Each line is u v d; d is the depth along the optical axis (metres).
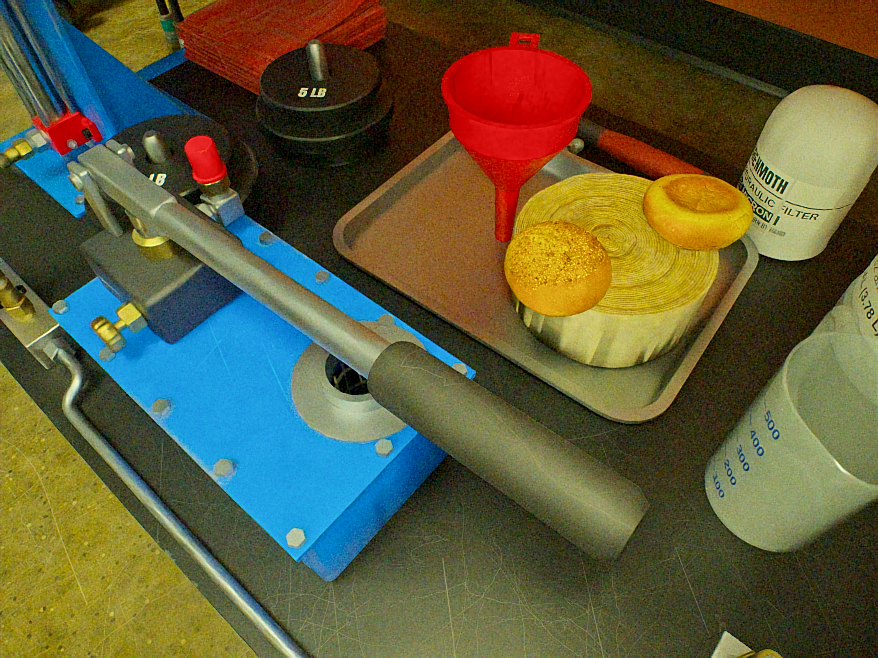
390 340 0.341
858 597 0.364
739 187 0.533
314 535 0.291
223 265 0.275
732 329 0.488
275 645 0.348
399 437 0.321
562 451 0.196
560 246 0.406
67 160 0.600
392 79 0.714
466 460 0.208
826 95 0.459
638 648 0.351
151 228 0.314
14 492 0.594
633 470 0.418
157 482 0.419
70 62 0.521
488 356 0.477
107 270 0.343
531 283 0.404
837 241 0.545
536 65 0.463
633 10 1.051
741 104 0.963
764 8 0.916
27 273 0.540
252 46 0.669
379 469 0.310
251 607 0.359
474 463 0.205
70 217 0.583
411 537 0.394
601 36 1.096
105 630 0.517
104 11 1.201
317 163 0.603
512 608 0.366
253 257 0.273
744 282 0.485
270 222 0.572
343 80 0.585
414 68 0.727
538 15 1.146
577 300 0.401
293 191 0.598
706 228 0.413
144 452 0.433
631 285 0.429
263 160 0.628
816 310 0.498
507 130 0.399
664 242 0.453
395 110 0.676
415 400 0.216
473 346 0.483
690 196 0.434
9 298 0.446
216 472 0.306
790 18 0.901
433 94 0.693
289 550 0.286
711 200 0.430
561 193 0.490
